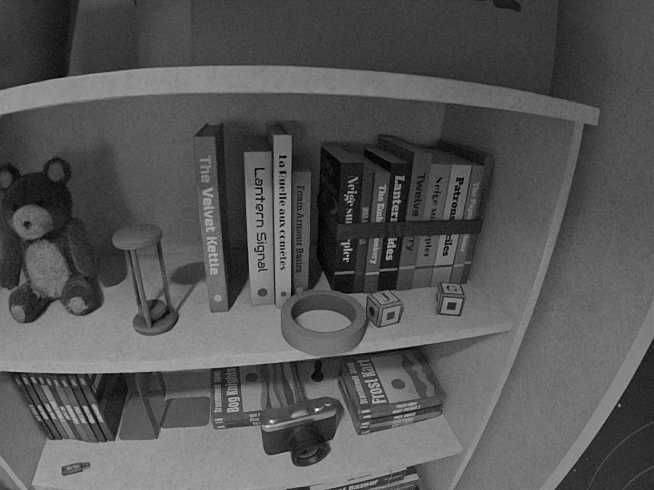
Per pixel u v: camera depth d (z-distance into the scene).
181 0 0.466
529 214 0.428
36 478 0.442
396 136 0.610
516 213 0.452
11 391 0.448
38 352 0.355
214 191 0.394
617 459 0.312
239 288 0.517
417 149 0.464
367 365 0.686
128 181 0.547
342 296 0.466
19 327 0.389
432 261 0.522
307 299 0.464
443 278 0.540
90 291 0.432
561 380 0.425
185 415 0.627
